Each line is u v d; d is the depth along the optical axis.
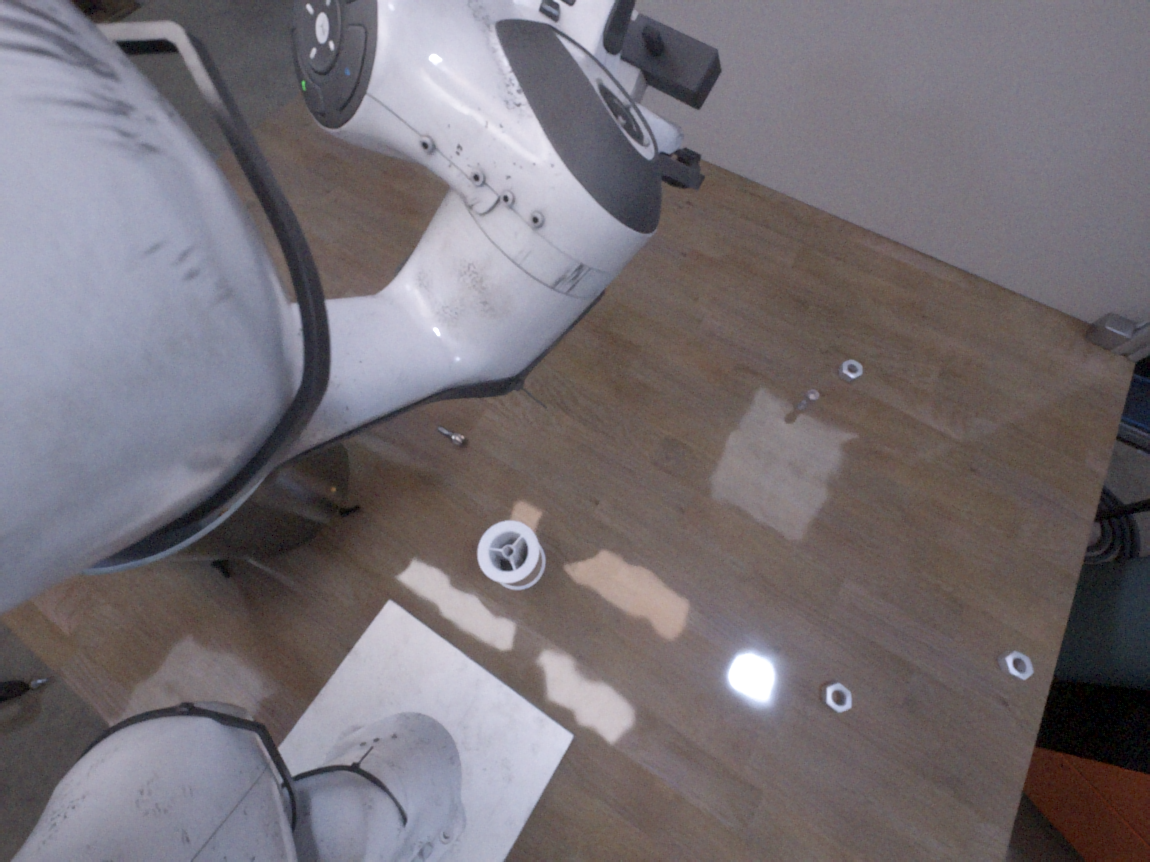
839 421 0.759
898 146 0.765
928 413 0.762
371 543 0.697
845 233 0.897
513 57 0.202
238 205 0.087
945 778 0.586
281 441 0.107
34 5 0.059
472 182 0.208
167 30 0.093
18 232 0.052
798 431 0.753
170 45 0.098
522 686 0.627
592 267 0.234
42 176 0.054
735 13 0.743
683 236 0.898
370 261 0.885
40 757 1.255
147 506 0.081
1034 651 0.636
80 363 0.058
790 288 0.853
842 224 0.905
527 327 0.258
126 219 0.061
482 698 0.612
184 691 0.629
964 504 0.708
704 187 0.943
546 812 0.577
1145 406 1.413
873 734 0.603
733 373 0.792
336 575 0.681
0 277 0.051
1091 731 0.938
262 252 0.092
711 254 0.882
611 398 0.778
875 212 0.866
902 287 0.851
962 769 0.589
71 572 0.080
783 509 0.709
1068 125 0.640
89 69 0.062
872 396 0.774
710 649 0.641
